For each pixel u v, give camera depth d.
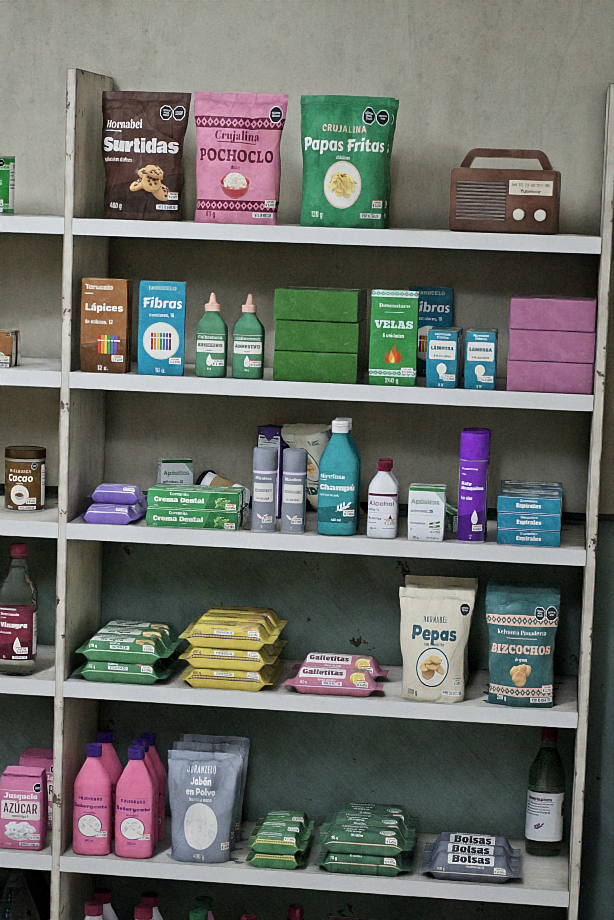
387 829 4.367
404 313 4.203
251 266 4.553
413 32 4.456
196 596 4.650
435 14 4.447
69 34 4.541
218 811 4.379
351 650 4.624
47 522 4.319
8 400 4.649
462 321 4.514
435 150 4.479
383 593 4.601
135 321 4.596
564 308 4.165
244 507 4.362
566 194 4.458
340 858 4.348
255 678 4.324
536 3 4.420
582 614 4.291
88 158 4.345
